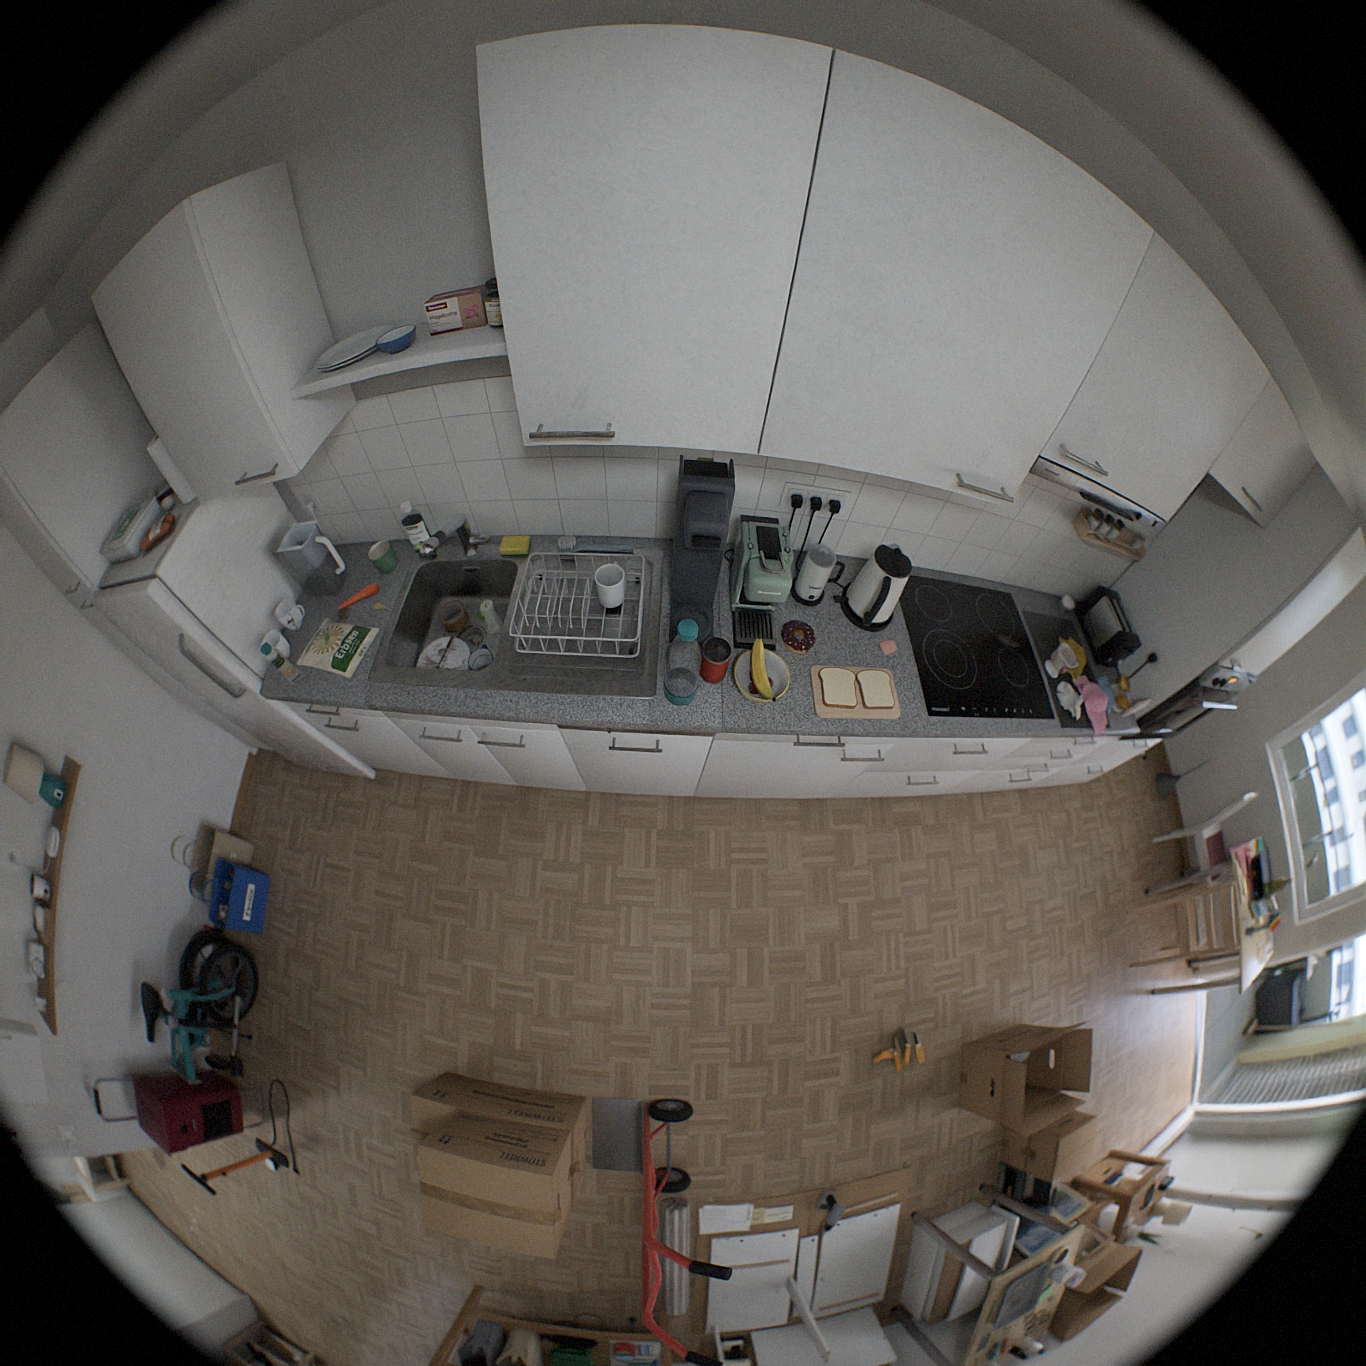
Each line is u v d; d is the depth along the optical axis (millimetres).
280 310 516
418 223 549
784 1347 550
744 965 1630
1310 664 817
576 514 1327
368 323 725
